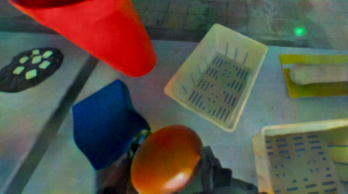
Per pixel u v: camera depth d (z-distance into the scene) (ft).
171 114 0.822
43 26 4.412
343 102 0.959
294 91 0.940
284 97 0.939
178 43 1.090
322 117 0.893
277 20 5.260
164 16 4.847
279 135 0.806
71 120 0.762
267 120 0.853
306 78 0.869
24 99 0.794
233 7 5.419
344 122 0.665
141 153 0.432
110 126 0.688
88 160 0.682
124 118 0.712
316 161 0.757
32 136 0.711
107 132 0.674
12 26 4.090
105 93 0.766
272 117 0.865
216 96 0.902
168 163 0.402
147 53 0.824
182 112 0.833
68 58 0.945
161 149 0.421
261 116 0.862
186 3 5.295
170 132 0.463
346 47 4.857
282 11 5.567
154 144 0.436
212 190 0.305
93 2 0.461
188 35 4.763
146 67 0.881
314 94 0.941
